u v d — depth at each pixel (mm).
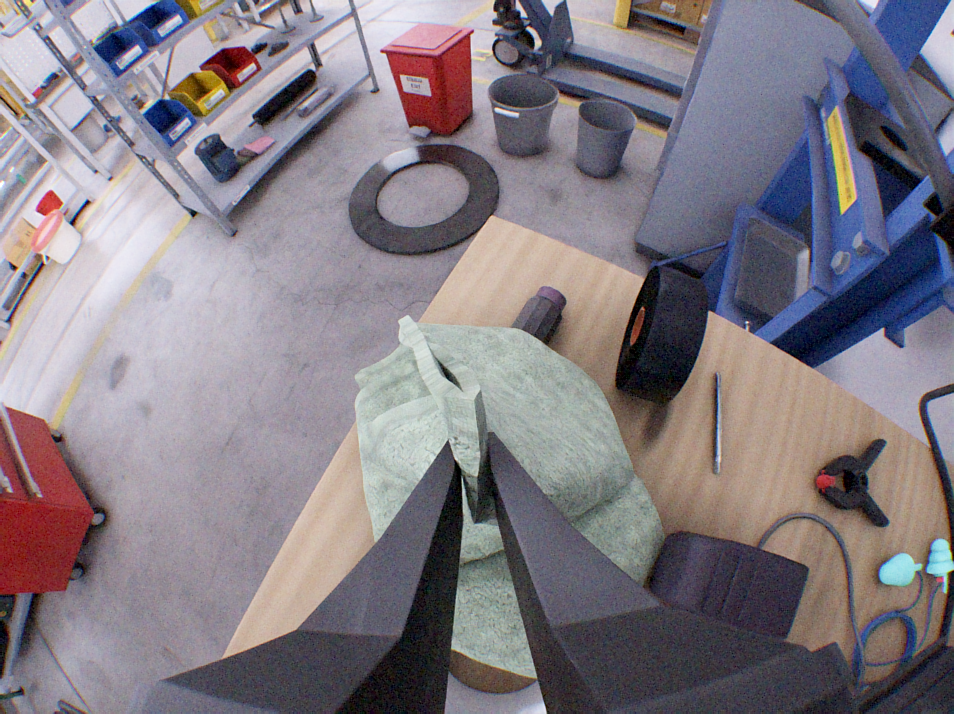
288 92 1678
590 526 229
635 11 2029
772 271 728
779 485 246
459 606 185
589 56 1778
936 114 355
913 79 346
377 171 1584
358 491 274
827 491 225
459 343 244
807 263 689
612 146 1321
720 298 740
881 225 284
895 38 283
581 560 55
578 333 307
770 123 667
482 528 220
